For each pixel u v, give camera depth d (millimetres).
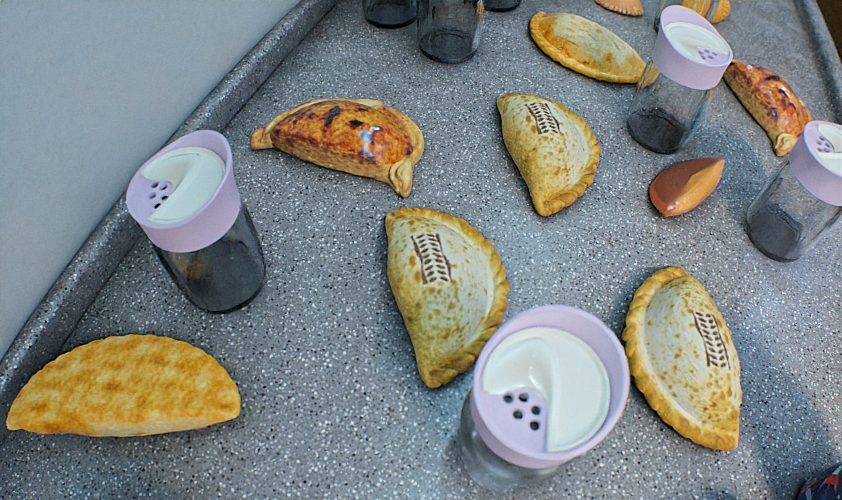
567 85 500
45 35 263
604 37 499
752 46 568
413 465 303
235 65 465
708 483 292
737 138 468
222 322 354
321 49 528
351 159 412
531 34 539
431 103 480
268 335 349
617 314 360
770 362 337
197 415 286
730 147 460
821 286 373
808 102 511
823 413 314
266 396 325
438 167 435
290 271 377
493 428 213
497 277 353
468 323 329
